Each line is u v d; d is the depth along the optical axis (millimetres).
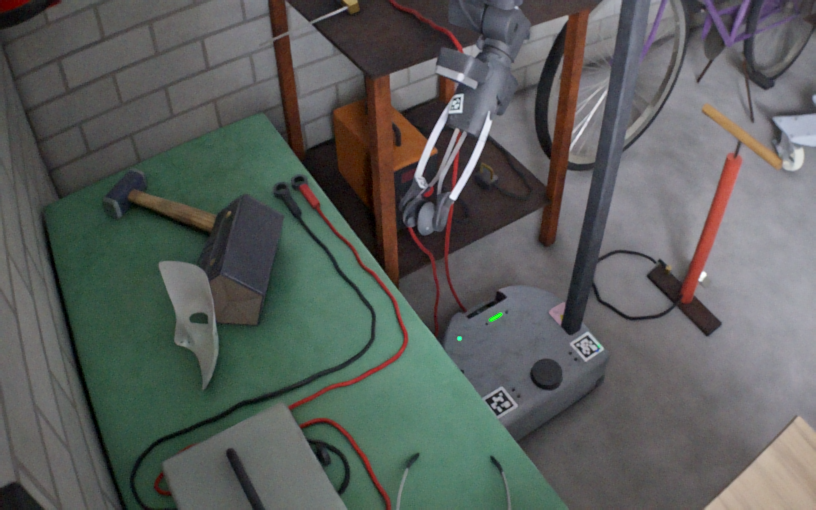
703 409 1600
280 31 1700
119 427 905
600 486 1479
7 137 1099
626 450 1538
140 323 1034
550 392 1479
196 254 1134
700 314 1790
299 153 1985
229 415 923
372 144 1405
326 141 2184
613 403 1629
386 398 941
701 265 1709
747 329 1763
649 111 2224
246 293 977
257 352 996
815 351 1696
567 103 1644
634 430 1574
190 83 1780
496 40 833
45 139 1612
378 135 1367
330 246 1140
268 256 1024
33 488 495
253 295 979
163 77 1721
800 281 1874
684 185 2174
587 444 1556
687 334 1762
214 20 1706
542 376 1485
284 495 707
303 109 2056
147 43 1633
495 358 1540
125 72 1645
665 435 1558
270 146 1328
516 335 1582
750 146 1410
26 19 1077
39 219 1196
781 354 1698
